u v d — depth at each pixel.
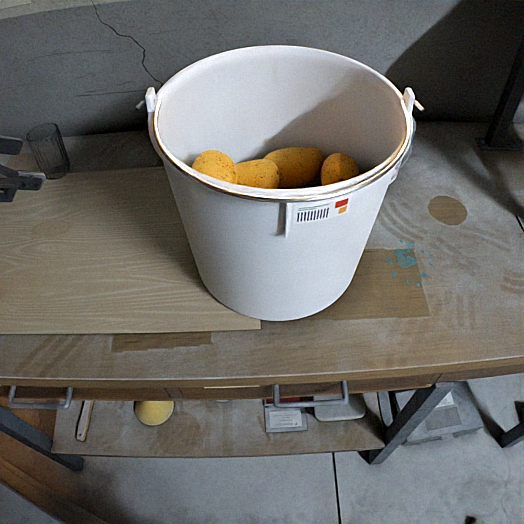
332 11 0.779
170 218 0.782
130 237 0.757
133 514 1.215
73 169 0.878
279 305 0.610
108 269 0.715
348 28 0.808
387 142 0.570
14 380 0.603
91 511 1.215
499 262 0.716
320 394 0.758
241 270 0.550
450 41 0.827
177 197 0.522
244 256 0.520
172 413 1.175
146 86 0.890
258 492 1.262
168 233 0.761
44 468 1.291
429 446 1.333
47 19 0.750
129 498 1.245
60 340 0.637
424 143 0.911
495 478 1.255
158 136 0.460
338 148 0.685
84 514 1.035
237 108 0.659
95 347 0.631
